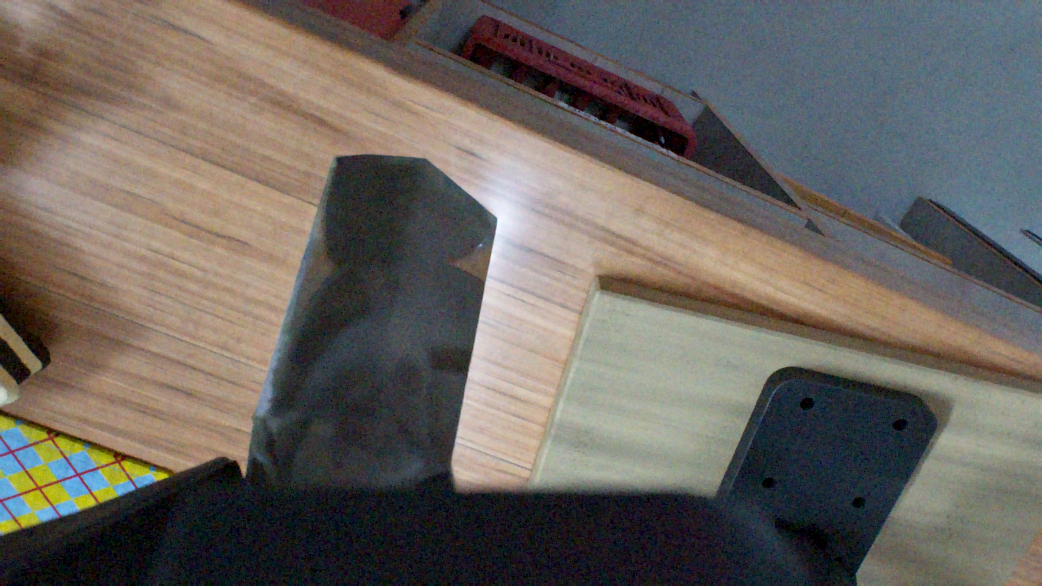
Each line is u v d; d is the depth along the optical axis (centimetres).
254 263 33.6
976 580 38.0
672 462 35.5
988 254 109.5
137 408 36.6
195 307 34.5
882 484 34.6
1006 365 35.1
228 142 31.5
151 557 10.8
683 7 118.6
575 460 35.5
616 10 118.9
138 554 10.5
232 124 31.2
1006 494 36.0
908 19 118.8
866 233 79.4
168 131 31.4
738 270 33.5
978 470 35.4
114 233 33.1
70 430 37.1
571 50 111.6
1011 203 130.1
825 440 33.7
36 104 31.0
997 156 127.0
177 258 33.5
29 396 36.4
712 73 122.4
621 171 31.9
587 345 33.2
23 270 33.9
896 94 123.3
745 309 34.2
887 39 120.0
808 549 34.4
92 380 36.0
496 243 33.1
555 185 32.1
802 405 33.4
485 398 36.1
